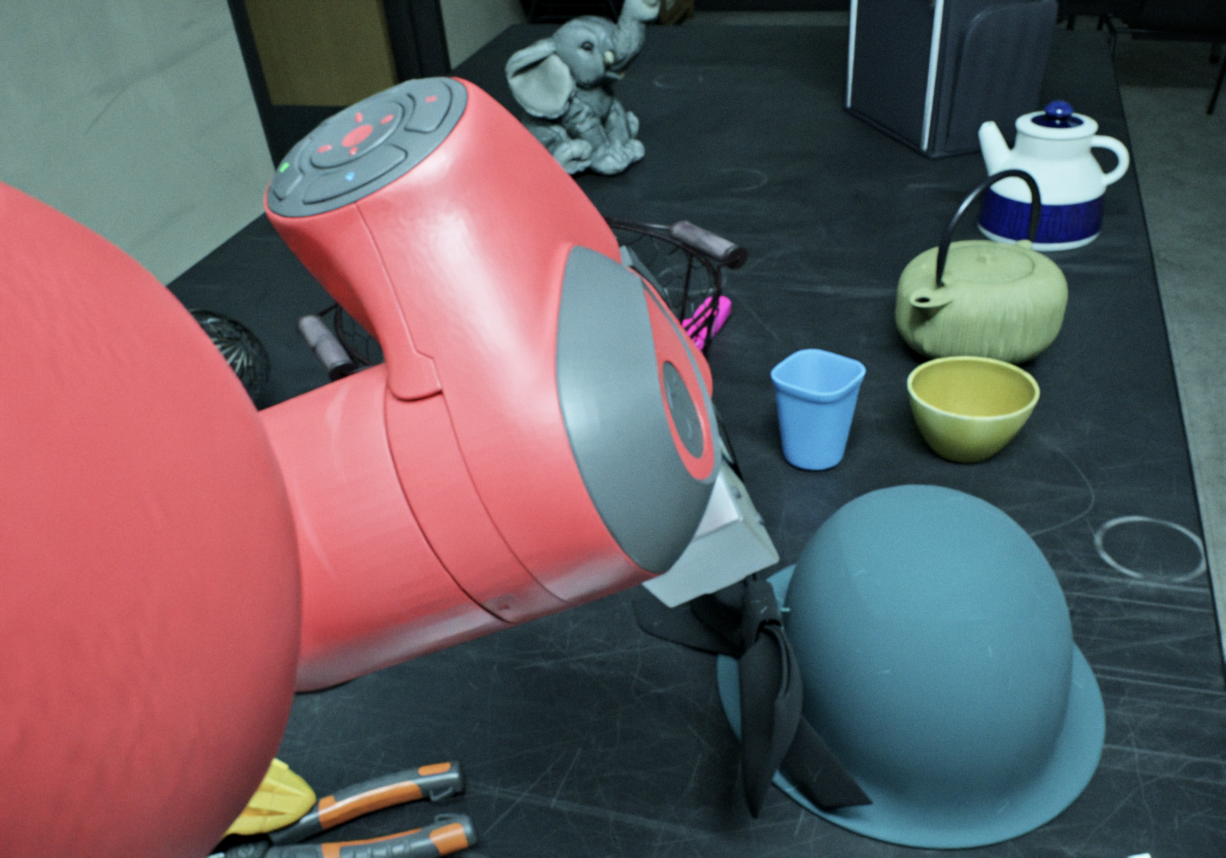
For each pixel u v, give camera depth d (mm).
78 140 2233
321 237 316
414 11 3604
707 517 445
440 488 293
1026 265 1055
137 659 91
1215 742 711
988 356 1048
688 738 746
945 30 1431
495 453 289
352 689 804
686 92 1858
